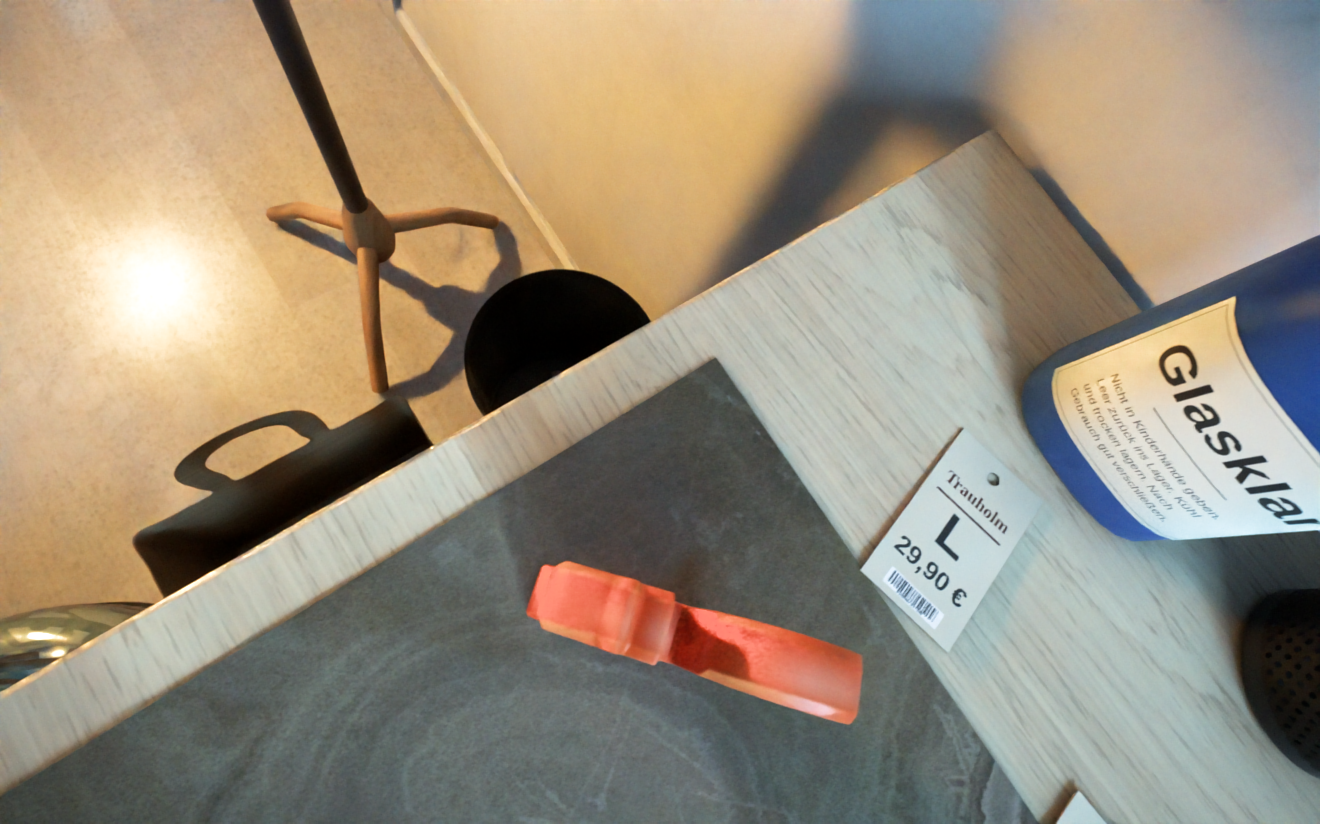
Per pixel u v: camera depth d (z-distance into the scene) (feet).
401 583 0.740
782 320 0.936
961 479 0.916
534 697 0.735
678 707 0.761
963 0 1.112
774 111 1.632
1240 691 0.914
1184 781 0.862
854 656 0.593
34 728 0.644
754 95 1.663
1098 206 1.100
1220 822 0.856
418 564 0.749
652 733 0.748
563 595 0.568
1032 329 1.018
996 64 1.121
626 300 2.734
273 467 2.376
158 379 3.113
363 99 3.729
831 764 0.777
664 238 2.480
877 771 0.785
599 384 0.856
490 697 0.726
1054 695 0.860
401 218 3.090
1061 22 1.007
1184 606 0.934
